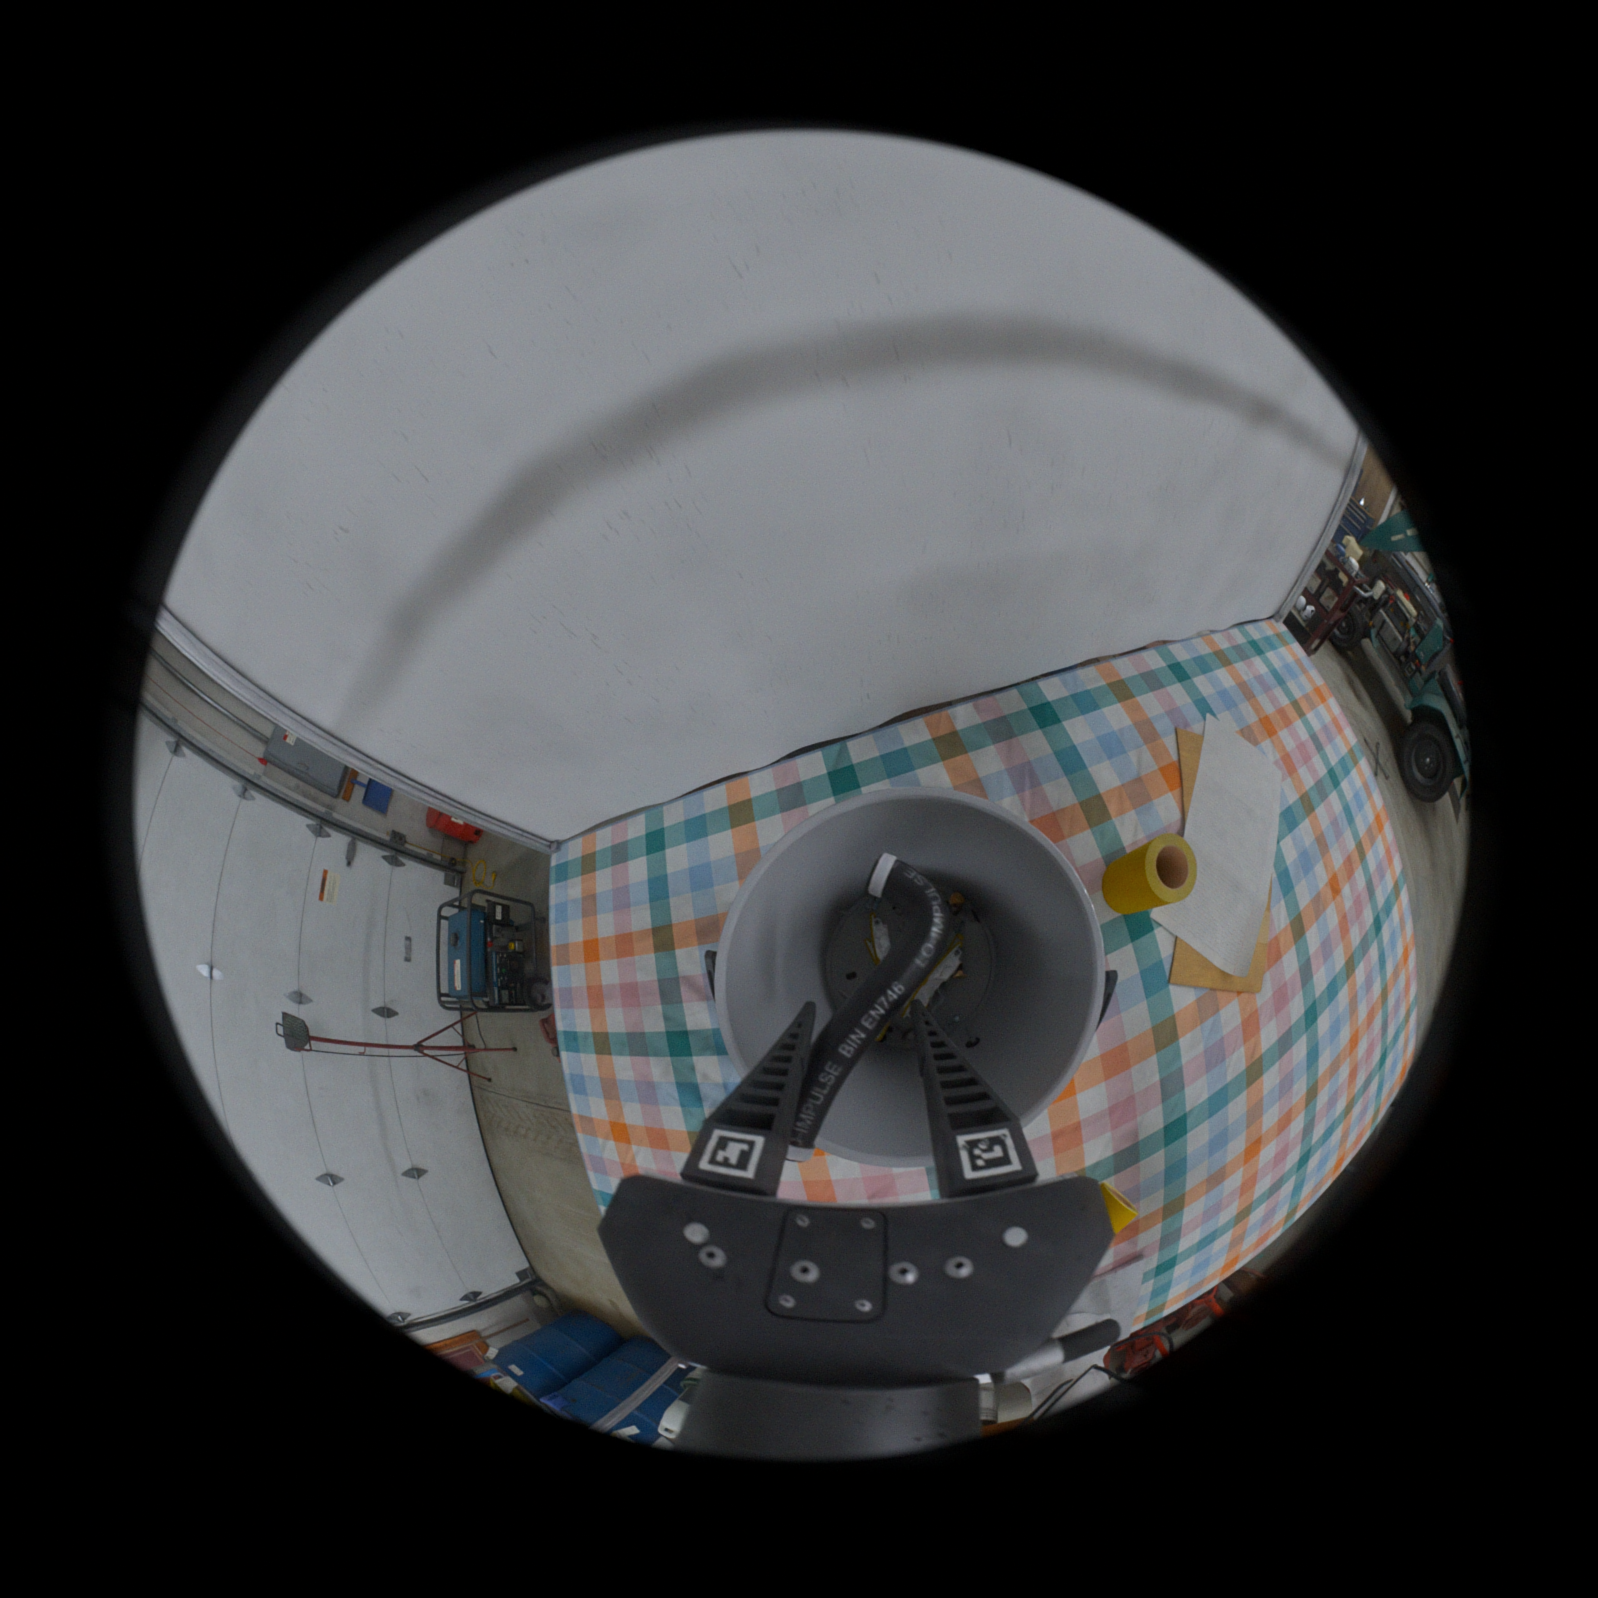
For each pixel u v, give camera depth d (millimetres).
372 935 1226
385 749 327
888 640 431
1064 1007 208
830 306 109
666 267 61
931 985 394
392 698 279
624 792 599
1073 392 146
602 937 578
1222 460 142
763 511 259
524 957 1539
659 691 422
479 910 1359
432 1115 1014
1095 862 407
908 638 435
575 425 152
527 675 335
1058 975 233
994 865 307
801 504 258
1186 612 402
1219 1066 219
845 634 403
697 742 529
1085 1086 298
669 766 562
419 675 275
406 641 232
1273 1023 194
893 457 230
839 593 351
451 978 1201
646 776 564
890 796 273
